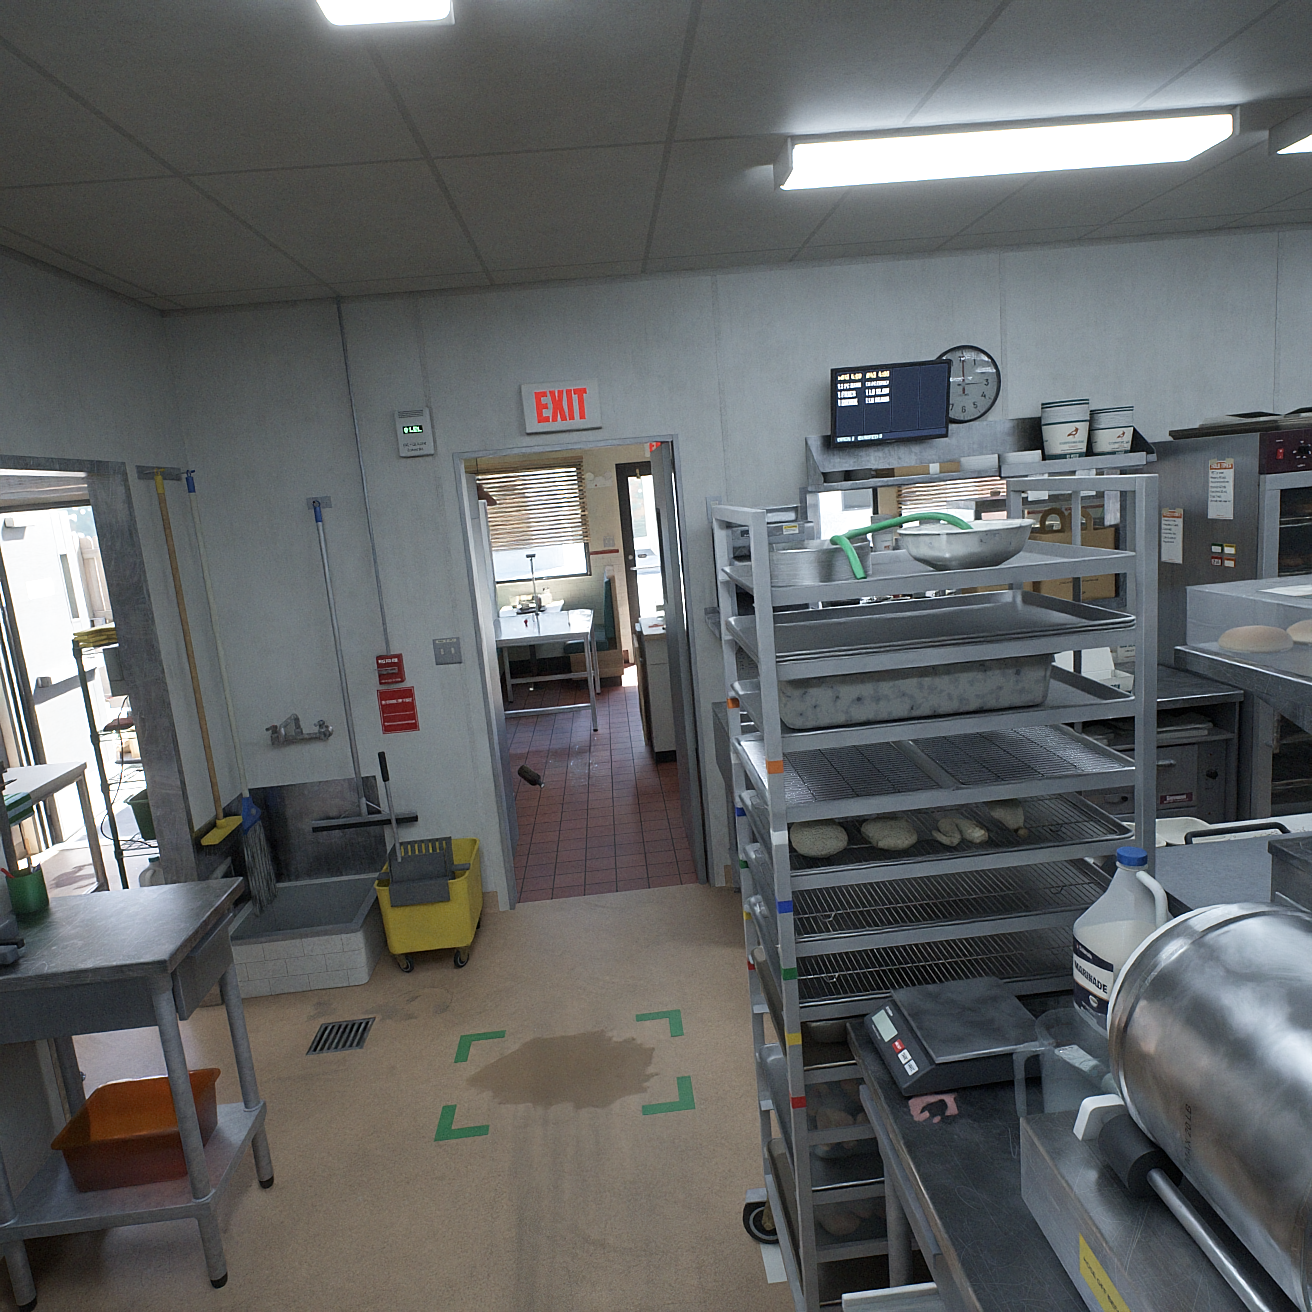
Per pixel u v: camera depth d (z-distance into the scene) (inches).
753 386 153.00
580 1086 114.81
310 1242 93.97
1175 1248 36.97
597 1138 105.33
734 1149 101.68
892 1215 62.70
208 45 66.10
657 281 149.11
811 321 151.85
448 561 154.39
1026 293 153.46
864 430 151.21
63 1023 85.00
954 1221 45.79
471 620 156.43
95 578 373.84
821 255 147.50
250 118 78.69
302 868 161.73
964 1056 54.48
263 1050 128.74
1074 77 85.62
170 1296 88.89
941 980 68.04
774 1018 72.06
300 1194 100.75
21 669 215.77
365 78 73.28
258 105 76.36
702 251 138.10
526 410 149.45
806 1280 67.37
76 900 96.11
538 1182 99.39
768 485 155.98
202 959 90.10
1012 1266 42.96
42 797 157.85
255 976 142.52
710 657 160.39
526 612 346.14
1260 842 71.44
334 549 152.86
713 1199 94.88
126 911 92.19
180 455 146.41
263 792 158.93
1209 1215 38.39
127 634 131.35
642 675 265.14
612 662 343.42
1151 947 40.30
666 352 151.11
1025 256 152.42
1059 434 149.59
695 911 158.82
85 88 70.82
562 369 150.44
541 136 88.33
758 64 77.04
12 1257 87.04
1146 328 155.82
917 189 116.41
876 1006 65.03
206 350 146.22
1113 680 137.82
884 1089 55.92
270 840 160.47
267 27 64.39
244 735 157.13
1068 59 81.54
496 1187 99.21
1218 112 97.51
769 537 143.08
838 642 67.41
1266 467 127.61
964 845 65.50
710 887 167.66
